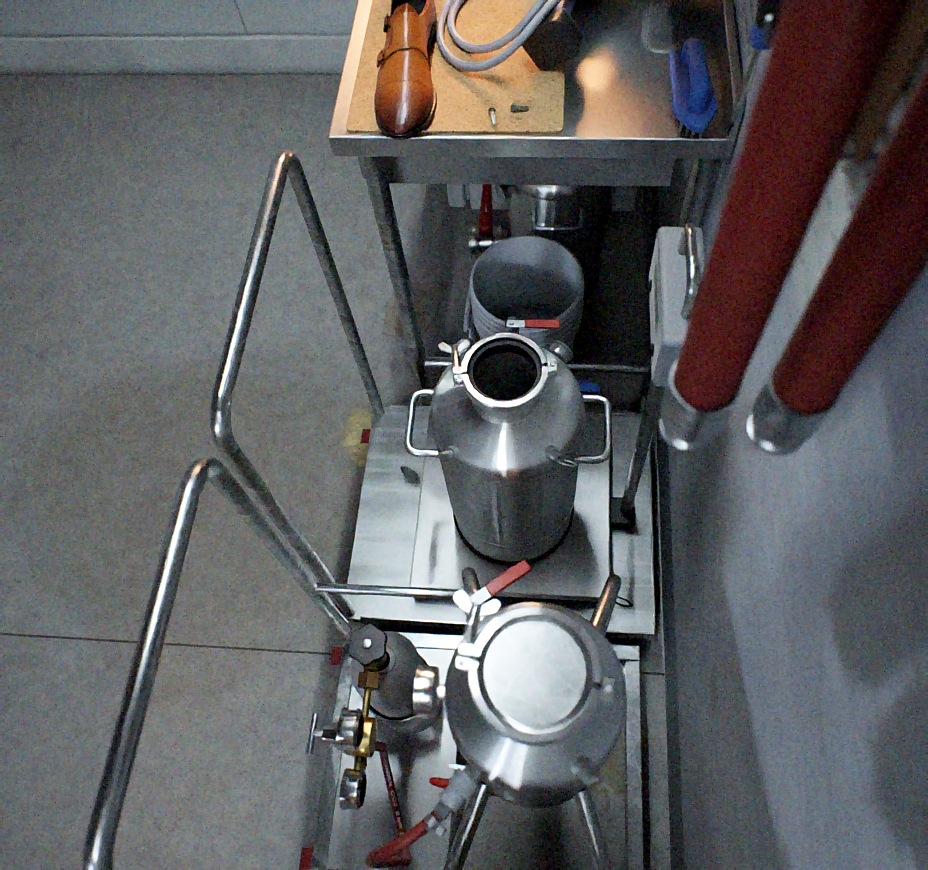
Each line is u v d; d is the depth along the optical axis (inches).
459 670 31.71
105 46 104.70
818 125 15.27
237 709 69.23
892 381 24.73
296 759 67.08
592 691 30.53
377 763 60.67
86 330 88.99
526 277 79.84
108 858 28.49
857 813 26.24
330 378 84.26
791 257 19.11
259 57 104.51
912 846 22.33
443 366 73.85
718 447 49.94
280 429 81.77
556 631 31.63
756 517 40.26
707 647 51.11
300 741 67.73
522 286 80.96
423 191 95.67
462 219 93.31
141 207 97.09
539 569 63.87
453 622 64.81
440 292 88.62
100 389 85.28
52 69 108.50
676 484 65.85
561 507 57.47
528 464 48.92
